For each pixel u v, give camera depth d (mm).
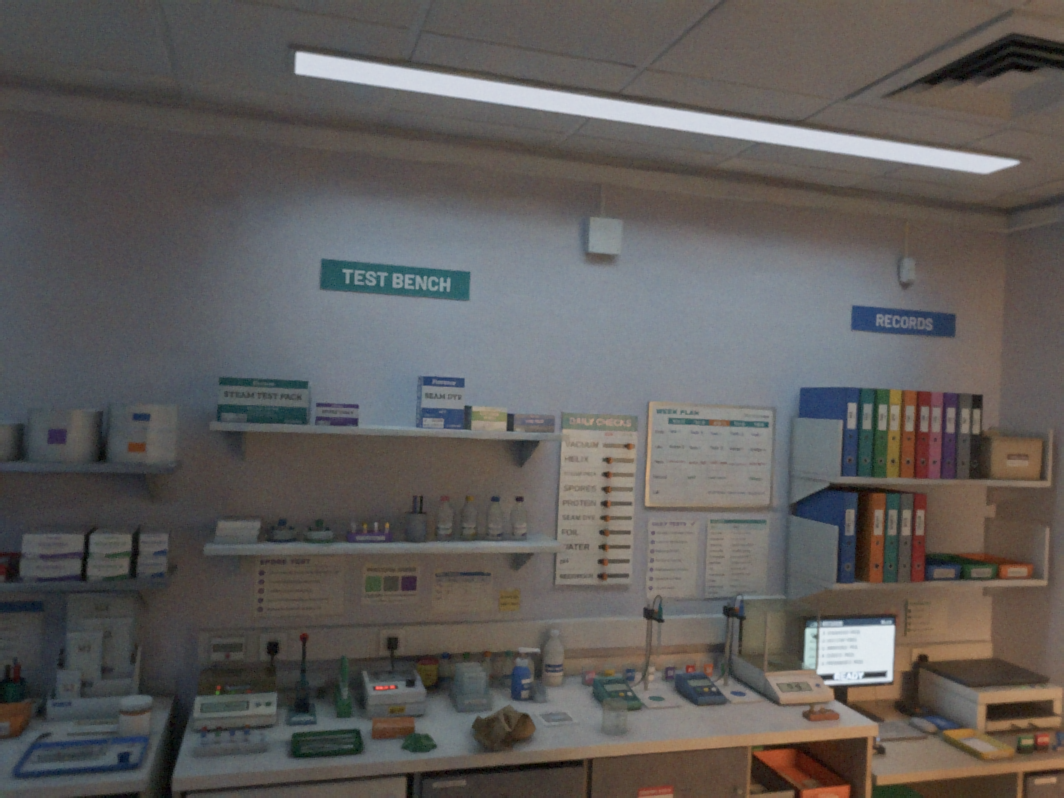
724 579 3229
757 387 3269
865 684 3222
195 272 2703
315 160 2804
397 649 2834
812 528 3147
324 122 2811
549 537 2942
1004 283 3594
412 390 2898
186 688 2702
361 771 2240
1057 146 2760
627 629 3075
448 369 2932
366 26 2088
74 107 2572
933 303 3495
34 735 2299
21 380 2568
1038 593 3370
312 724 2488
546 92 2441
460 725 2528
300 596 2795
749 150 2937
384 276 2865
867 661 3223
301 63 2307
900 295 3450
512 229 2993
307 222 2798
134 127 2651
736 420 3233
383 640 2821
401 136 2882
